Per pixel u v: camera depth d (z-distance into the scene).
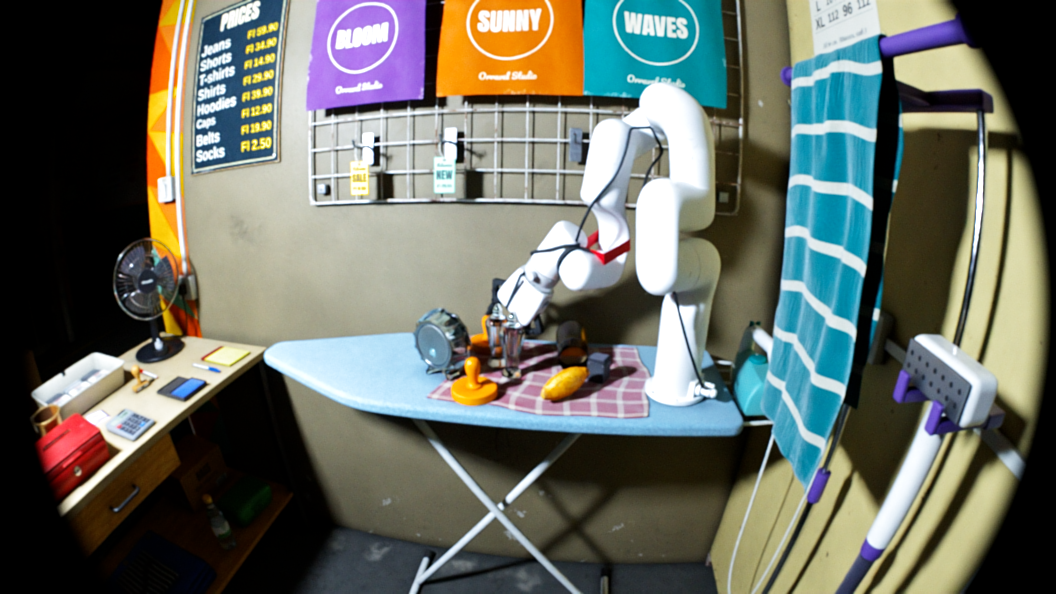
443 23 0.967
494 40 0.960
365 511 1.551
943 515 0.382
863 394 0.679
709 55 0.914
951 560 0.329
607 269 0.917
